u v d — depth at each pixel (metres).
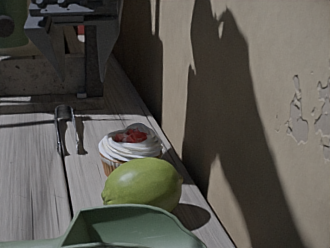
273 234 0.415
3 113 0.752
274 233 0.413
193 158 0.620
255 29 0.427
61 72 0.550
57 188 0.554
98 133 0.698
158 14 0.749
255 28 0.427
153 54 0.797
